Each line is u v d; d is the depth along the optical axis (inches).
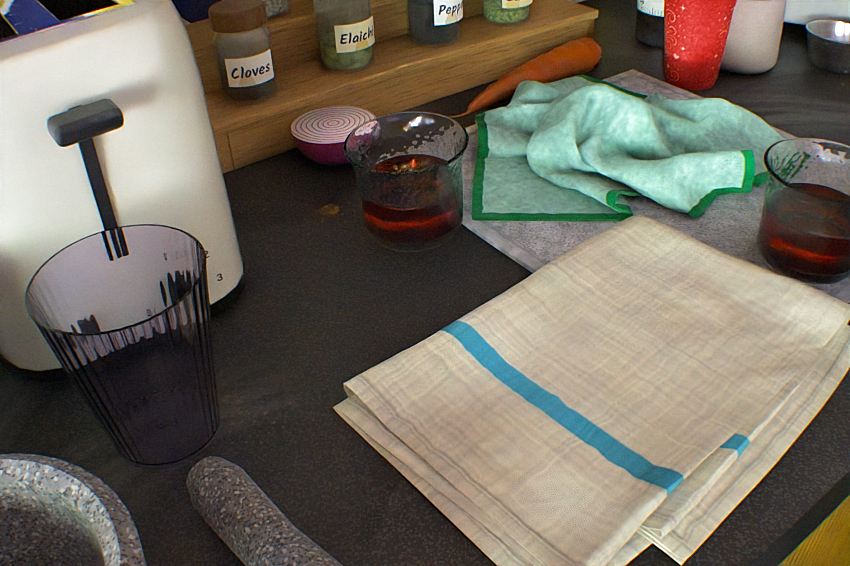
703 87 28.67
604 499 13.91
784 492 14.14
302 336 18.60
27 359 16.85
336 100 26.35
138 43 15.10
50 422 16.59
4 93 13.88
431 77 28.22
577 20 30.89
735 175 21.58
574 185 22.21
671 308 17.89
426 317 18.95
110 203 15.86
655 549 13.41
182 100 16.18
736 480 14.26
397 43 28.93
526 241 20.95
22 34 14.88
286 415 16.57
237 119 24.36
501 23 29.80
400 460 15.23
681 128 23.59
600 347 17.17
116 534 9.73
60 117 14.00
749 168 21.38
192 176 16.96
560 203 22.23
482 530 13.89
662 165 21.57
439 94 28.81
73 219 15.63
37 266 15.64
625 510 13.51
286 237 22.02
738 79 29.63
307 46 27.49
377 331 18.62
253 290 20.13
